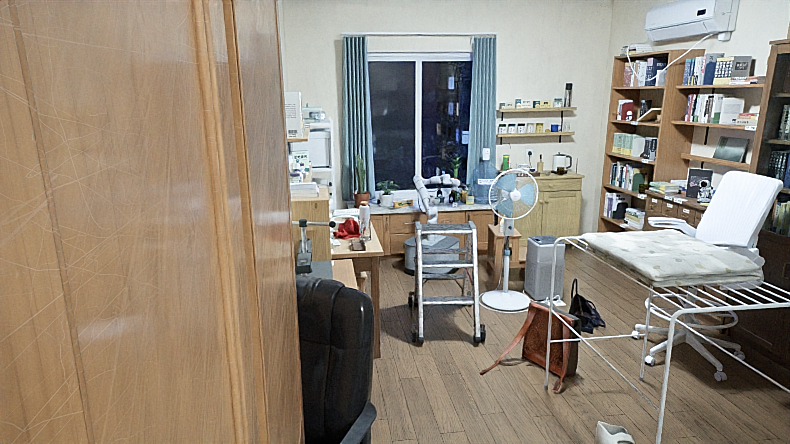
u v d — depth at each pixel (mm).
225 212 370
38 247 124
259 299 480
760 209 3010
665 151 4351
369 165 5360
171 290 253
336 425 1719
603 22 5453
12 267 114
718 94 3859
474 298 3541
